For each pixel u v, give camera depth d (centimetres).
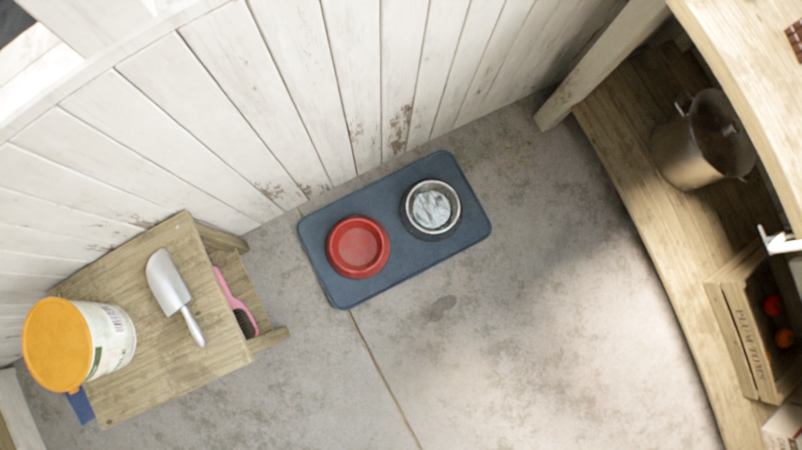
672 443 113.5
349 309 119.1
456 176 125.6
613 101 108.7
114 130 47.8
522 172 126.2
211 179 77.3
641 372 117.3
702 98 87.7
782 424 88.8
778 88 50.2
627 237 123.4
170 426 115.2
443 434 115.3
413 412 116.3
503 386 117.3
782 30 52.0
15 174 42.7
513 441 114.8
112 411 75.5
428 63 75.8
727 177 87.3
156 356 77.3
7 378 111.7
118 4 31.4
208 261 81.2
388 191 125.0
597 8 83.8
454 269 122.1
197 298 79.0
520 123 128.5
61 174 49.0
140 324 78.2
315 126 78.9
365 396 117.0
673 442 113.6
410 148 124.6
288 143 80.1
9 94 35.0
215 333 78.0
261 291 121.3
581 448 114.1
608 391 116.6
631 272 121.8
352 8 50.1
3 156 38.6
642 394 116.2
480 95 107.7
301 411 116.4
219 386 117.2
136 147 54.1
